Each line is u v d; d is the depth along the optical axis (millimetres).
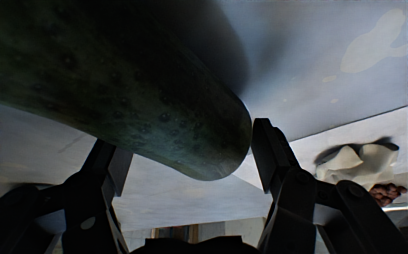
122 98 60
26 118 145
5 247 59
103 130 65
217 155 94
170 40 70
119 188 94
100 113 60
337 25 89
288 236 58
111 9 53
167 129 73
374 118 148
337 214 77
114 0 54
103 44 52
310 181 79
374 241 62
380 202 313
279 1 80
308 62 106
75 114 58
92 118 60
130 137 70
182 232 4442
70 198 69
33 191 71
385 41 96
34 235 74
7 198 67
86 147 183
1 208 66
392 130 163
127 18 57
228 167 103
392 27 91
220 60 104
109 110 60
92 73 53
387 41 97
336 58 104
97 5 50
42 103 53
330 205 76
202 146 86
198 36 93
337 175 205
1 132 160
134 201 357
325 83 119
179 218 514
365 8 84
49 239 77
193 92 76
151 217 498
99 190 72
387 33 93
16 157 199
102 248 54
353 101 133
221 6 82
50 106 54
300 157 205
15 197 68
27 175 241
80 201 69
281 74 113
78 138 169
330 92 125
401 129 162
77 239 55
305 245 56
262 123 108
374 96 129
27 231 72
